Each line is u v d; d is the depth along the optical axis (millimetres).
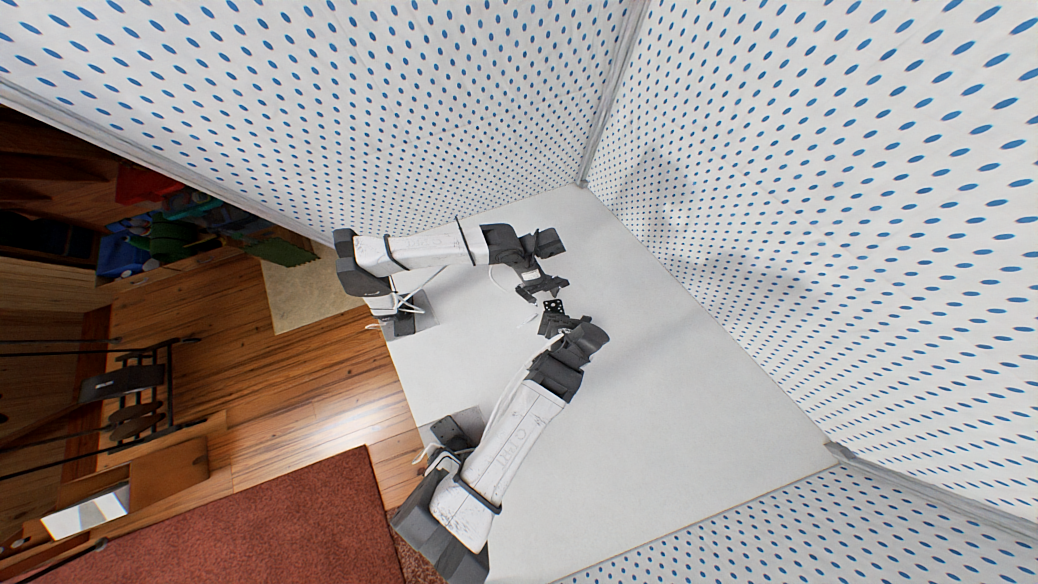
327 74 325
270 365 1370
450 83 386
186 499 1156
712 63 333
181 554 1074
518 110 473
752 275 448
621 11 371
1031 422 260
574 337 310
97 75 261
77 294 1755
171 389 1249
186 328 1500
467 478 190
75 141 1157
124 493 965
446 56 350
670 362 570
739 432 509
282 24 271
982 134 202
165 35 251
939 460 350
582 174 732
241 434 1246
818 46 250
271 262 1630
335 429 1220
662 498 479
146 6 232
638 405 542
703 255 522
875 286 310
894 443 391
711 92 351
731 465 490
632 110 482
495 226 301
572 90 471
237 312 1514
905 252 273
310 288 1531
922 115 221
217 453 1221
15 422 1475
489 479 191
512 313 644
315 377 1325
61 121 274
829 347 398
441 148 496
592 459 512
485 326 637
